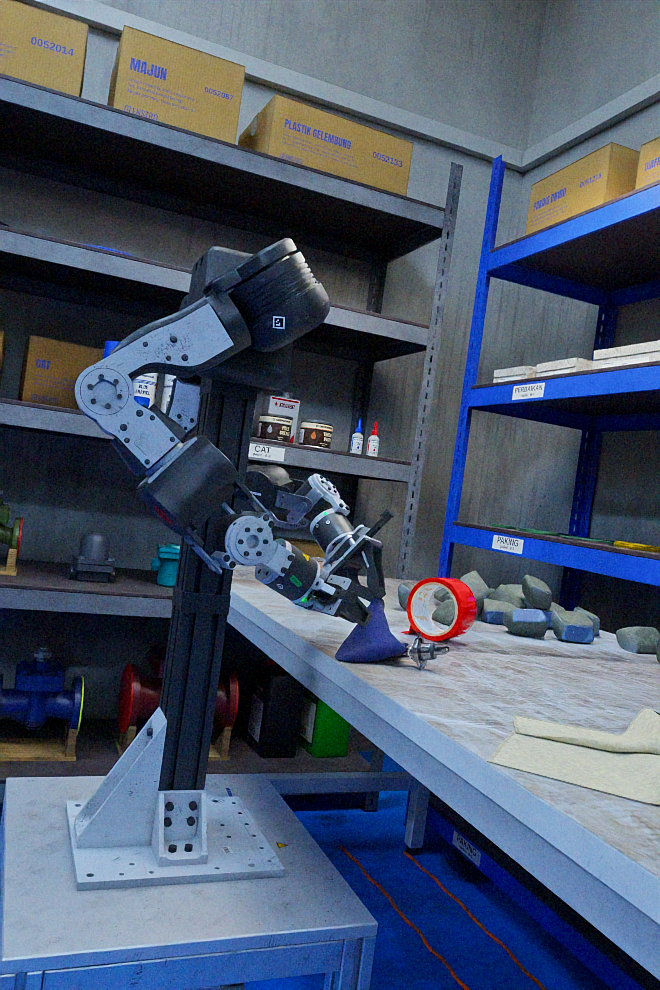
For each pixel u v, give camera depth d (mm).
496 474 2982
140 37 2085
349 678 941
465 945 1721
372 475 2322
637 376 1664
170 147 2045
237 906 890
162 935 816
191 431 1178
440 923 1798
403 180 2388
